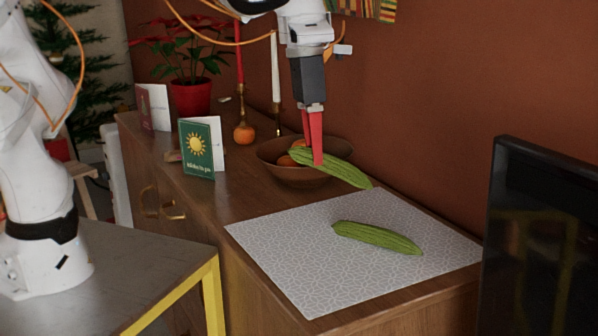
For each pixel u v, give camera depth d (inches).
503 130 42.85
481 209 46.58
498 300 33.48
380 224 49.00
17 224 42.19
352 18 57.06
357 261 43.71
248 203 53.65
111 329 39.63
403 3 49.85
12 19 38.26
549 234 29.24
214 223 50.20
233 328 51.12
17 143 38.49
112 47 146.71
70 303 42.58
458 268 42.52
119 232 52.30
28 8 124.23
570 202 27.72
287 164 56.56
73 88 44.25
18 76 40.56
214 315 50.82
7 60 39.80
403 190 55.38
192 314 64.43
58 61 113.19
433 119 49.42
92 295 43.40
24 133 38.69
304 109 44.98
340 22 59.10
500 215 31.90
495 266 33.09
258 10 40.06
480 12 42.52
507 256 32.10
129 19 141.11
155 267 46.65
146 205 75.30
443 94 47.70
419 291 40.06
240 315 48.48
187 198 55.48
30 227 42.11
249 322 46.68
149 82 136.96
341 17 58.75
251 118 77.89
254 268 43.34
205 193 56.01
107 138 96.01
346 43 58.90
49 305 42.45
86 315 41.18
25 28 39.37
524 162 29.67
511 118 41.96
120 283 44.73
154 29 122.98
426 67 48.87
